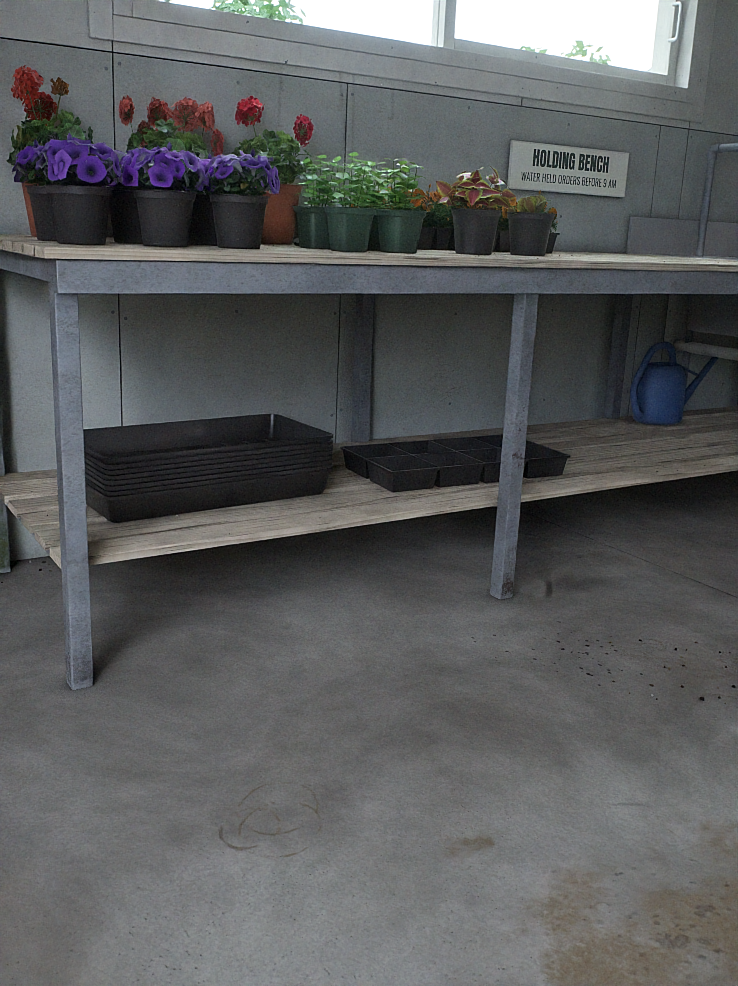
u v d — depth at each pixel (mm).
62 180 1688
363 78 2613
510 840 1409
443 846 1388
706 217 3361
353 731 1692
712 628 2210
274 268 1774
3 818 1406
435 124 2768
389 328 2858
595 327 3301
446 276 1982
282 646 2018
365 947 1187
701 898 1302
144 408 2516
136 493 1974
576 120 3035
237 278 1740
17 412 2347
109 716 1705
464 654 2018
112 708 1733
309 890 1284
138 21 2264
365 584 2386
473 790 1530
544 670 1961
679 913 1271
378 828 1423
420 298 2890
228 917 1227
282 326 2669
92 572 2384
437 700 1817
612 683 1917
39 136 2007
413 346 2919
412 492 2309
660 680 1939
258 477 2133
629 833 1437
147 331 2469
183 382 2556
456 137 2816
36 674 1847
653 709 1819
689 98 3253
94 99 2262
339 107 2597
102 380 2439
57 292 1581
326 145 2604
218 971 1138
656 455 2816
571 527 2923
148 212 1769
